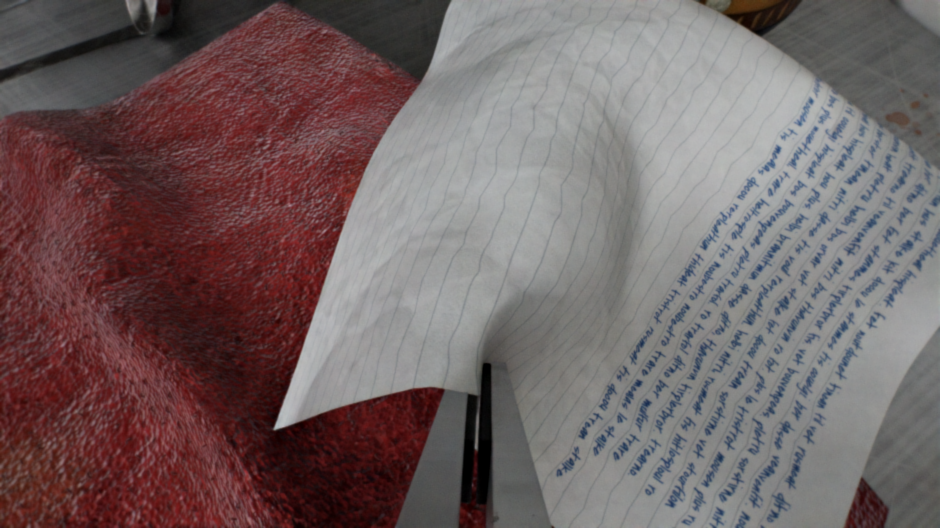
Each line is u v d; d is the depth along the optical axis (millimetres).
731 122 206
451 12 288
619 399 189
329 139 251
